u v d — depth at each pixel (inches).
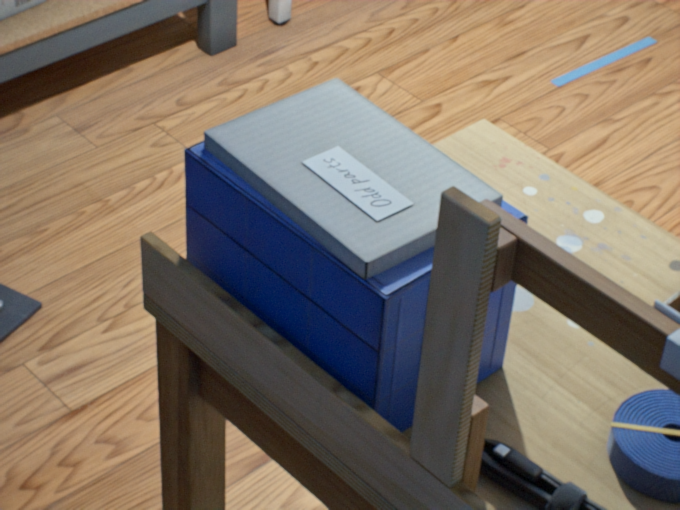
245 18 122.21
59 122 109.42
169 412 50.21
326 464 43.19
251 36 120.08
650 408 43.46
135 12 109.85
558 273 33.89
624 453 42.03
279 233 41.68
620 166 108.74
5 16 105.06
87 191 103.18
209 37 116.33
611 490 42.19
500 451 41.99
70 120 109.69
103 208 101.80
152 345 91.55
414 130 110.96
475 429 38.01
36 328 92.20
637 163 109.14
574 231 51.32
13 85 112.87
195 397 49.02
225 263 44.69
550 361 46.20
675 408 43.48
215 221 44.11
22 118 109.57
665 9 126.90
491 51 120.19
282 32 120.81
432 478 39.20
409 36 121.34
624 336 33.08
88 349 90.98
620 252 50.56
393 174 42.29
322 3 124.73
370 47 119.71
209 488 52.47
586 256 50.30
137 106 111.54
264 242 42.49
